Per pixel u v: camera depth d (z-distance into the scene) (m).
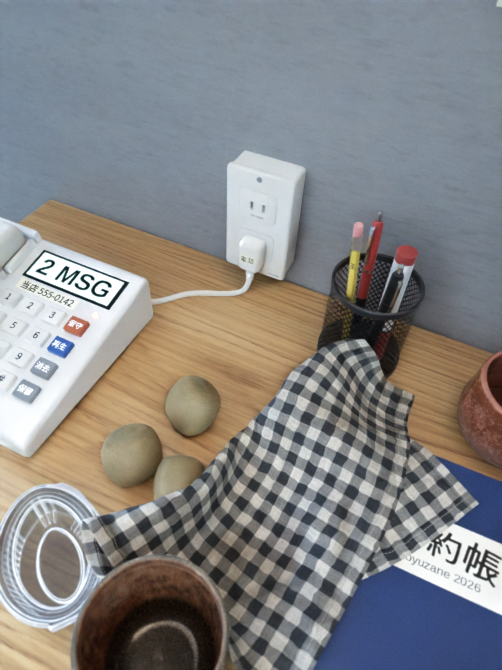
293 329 0.544
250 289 0.582
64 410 0.447
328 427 0.412
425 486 0.411
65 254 0.518
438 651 0.335
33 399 0.433
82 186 0.644
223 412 0.471
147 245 0.627
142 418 0.463
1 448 0.438
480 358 0.528
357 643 0.336
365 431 0.427
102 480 0.422
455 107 0.396
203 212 0.584
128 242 0.629
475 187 0.430
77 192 0.656
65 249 0.523
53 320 0.470
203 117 0.501
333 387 0.437
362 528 0.385
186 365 0.506
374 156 0.451
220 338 0.531
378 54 0.395
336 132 0.452
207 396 0.429
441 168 0.432
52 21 0.503
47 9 0.497
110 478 0.404
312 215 0.521
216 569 0.377
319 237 0.536
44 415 0.427
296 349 0.525
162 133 0.535
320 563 0.365
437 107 0.402
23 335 0.469
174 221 0.614
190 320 0.546
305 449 0.418
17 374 0.448
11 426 0.422
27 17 0.513
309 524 0.387
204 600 0.323
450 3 0.354
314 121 0.454
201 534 0.389
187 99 0.495
